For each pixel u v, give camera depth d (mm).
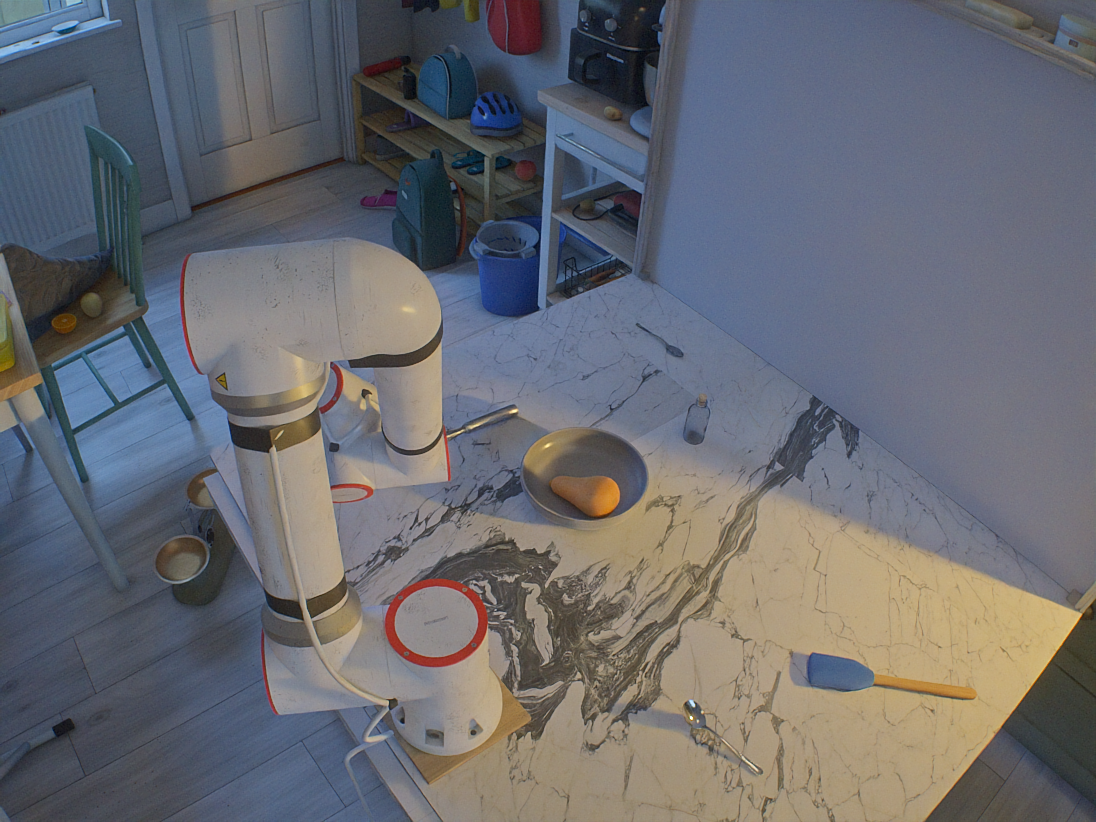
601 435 1377
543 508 1239
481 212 3277
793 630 1142
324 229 3242
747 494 1339
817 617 1160
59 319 1951
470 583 1180
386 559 1202
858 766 981
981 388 1216
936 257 1195
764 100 1343
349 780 1603
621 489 1320
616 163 2097
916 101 1108
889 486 1367
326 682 839
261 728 1673
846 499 1340
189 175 3256
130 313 2039
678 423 1459
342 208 3376
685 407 1492
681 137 1544
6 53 2346
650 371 1564
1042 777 1625
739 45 1333
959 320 1204
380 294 707
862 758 989
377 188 3520
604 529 1270
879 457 1419
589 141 2143
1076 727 1493
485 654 899
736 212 1511
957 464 1311
